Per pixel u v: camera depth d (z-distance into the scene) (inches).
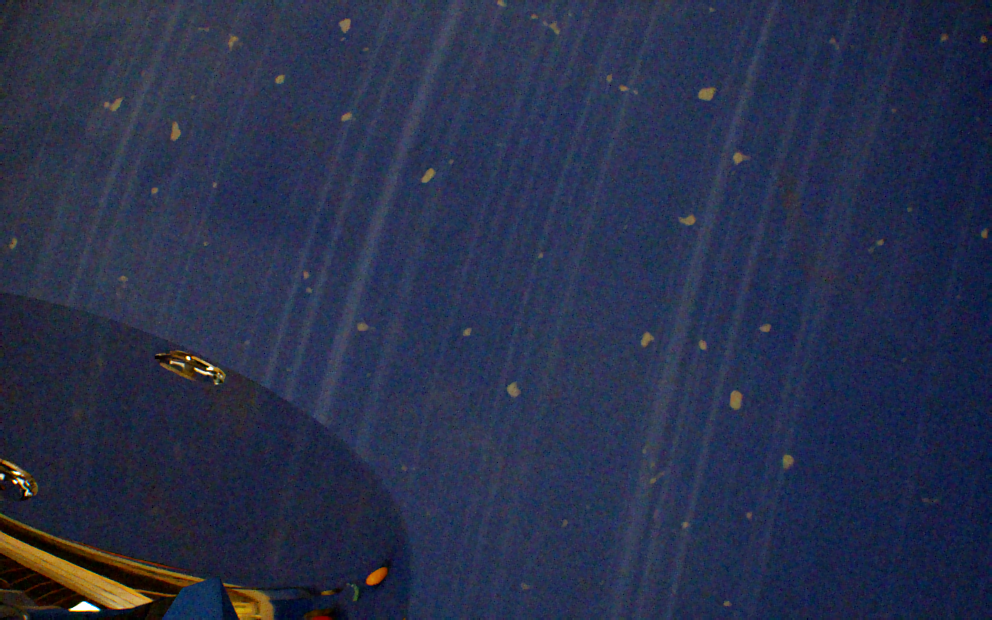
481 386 11.68
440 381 11.76
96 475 3.22
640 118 11.97
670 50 12.07
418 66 12.52
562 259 11.81
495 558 11.31
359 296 12.09
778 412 11.13
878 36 11.72
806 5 11.92
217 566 3.05
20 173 13.13
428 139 12.32
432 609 11.31
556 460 11.40
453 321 11.87
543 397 11.55
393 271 12.09
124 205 12.79
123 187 12.84
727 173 11.70
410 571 3.62
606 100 12.08
